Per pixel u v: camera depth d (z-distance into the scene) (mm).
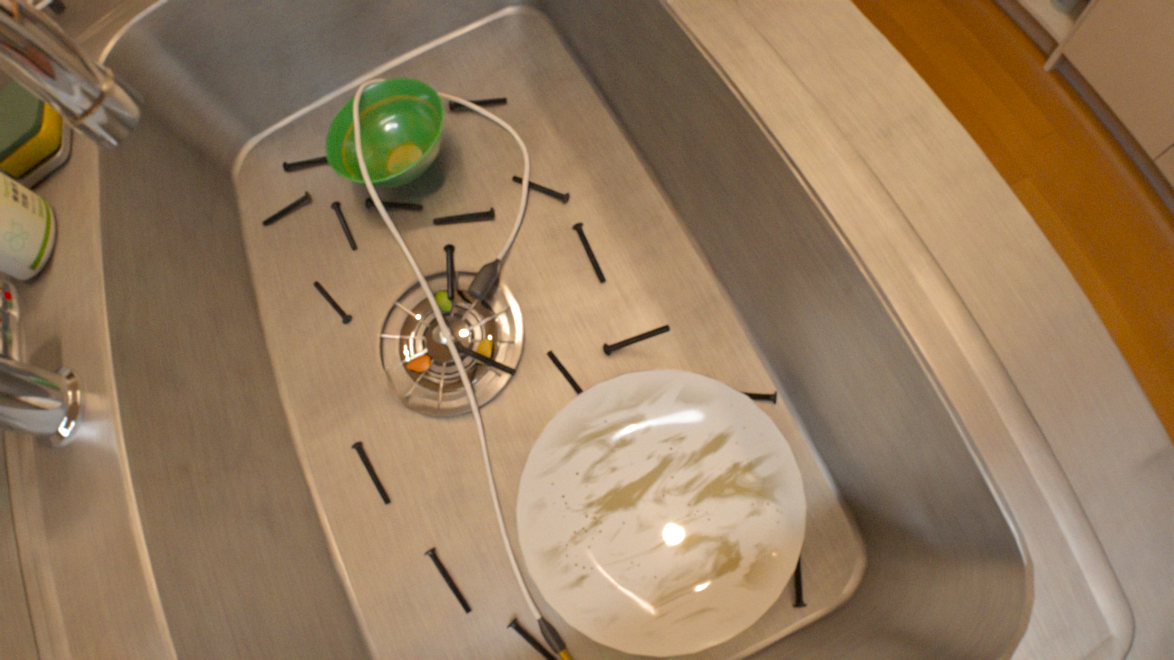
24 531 291
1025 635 218
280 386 504
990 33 1302
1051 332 259
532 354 487
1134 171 1144
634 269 499
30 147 362
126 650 260
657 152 491
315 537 446
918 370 267
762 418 430
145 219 411
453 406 482
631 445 451
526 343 491
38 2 476
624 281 497
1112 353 251
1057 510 231
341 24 536
